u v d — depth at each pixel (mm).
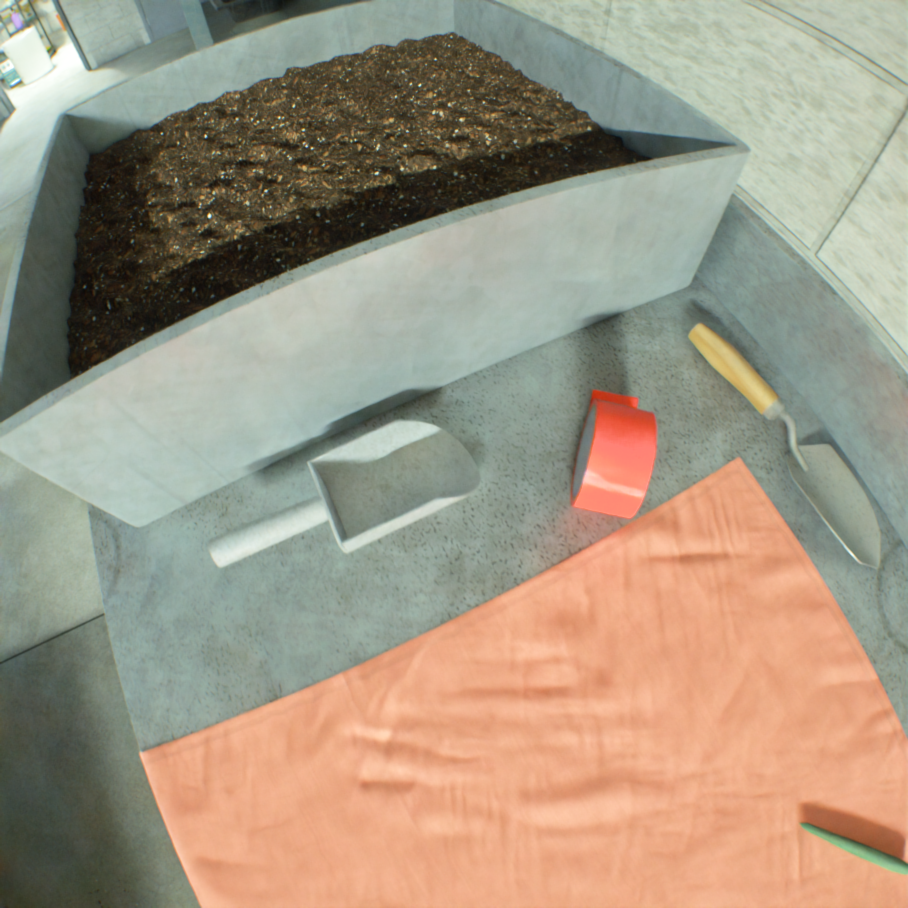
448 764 342
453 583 407
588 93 513
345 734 352
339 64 626
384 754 346
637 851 304
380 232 430
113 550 419
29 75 3798
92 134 550
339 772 339
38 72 3847
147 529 429
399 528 429
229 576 410
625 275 464
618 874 297
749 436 461
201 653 379
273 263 419
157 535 426
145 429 327
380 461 442
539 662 376
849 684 348
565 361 502
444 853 310
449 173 472
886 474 402
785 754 328
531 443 462
